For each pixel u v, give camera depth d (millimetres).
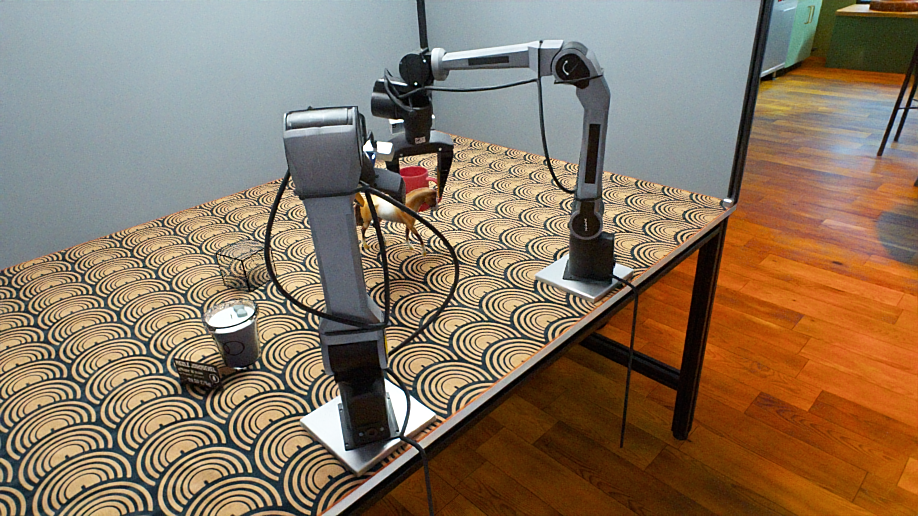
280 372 972
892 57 5716
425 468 795
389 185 1092
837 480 1648
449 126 2098
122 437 860
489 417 1940
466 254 1299
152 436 858
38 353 1058
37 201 1369
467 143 2003
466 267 1248
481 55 1008
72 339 1091
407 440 790
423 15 1974
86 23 1332
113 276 1300
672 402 1954
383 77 1089
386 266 728
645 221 1395
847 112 4708
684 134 1488
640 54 1492
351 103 1896
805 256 2746
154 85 1470
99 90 1390
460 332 1043
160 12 1431
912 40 5560
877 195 3294
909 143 4002
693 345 1653
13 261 1371
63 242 1432
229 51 1575
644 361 1803
